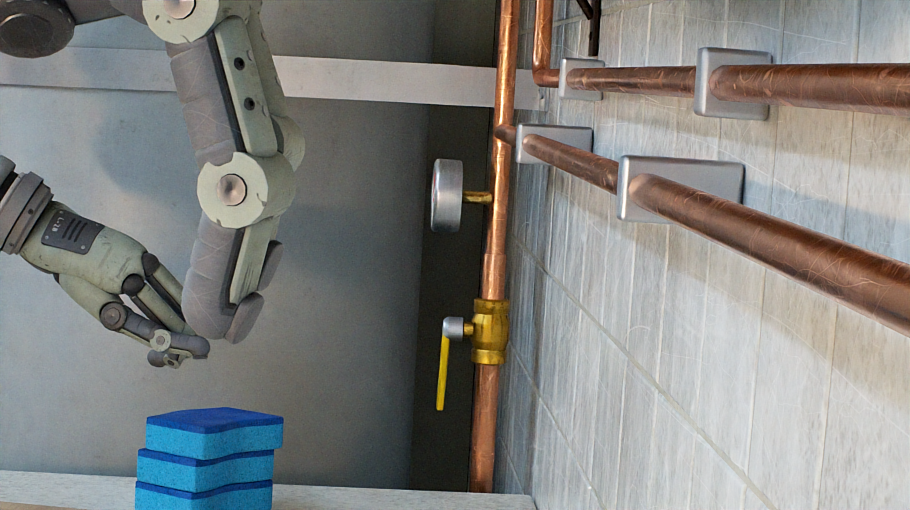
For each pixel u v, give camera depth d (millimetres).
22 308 1628
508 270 1865
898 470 524
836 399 596
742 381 743
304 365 1673
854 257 417
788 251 471
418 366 2287
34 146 1599
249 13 320
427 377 2291
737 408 750
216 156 310
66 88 1579
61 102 1582
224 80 309
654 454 944
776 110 704
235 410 1397
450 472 2315
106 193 1587
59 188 1596
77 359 1617
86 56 1567
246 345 1636
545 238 1523
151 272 1234
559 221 1427
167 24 308
